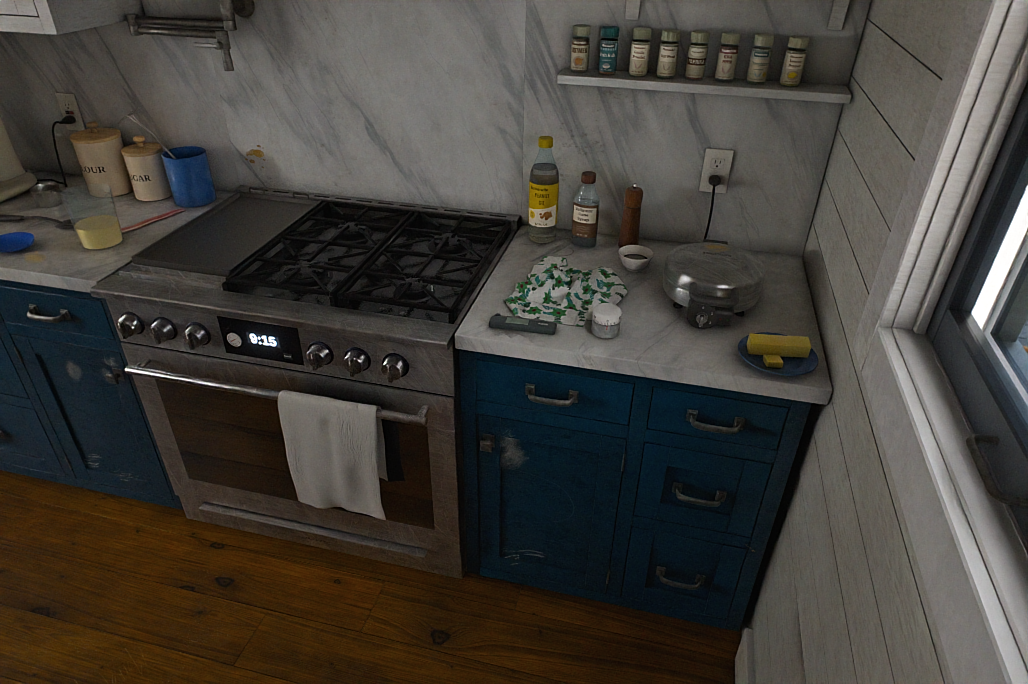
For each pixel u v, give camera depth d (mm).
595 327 1491
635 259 1719
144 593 2015
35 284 1745
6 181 2151
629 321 1557
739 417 1466
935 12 1090
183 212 2053
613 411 1542
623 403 1523
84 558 2118
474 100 1851
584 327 1533
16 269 1734
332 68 1901
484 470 1743
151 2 1928
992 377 849
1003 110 870
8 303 1850
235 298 1629
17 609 1965
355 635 1909
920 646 811
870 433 1099
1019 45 840
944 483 789
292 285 1628
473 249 1807
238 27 1904
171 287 1670
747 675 1678
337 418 1632
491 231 2001
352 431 1647
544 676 1816
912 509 842
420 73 1848
